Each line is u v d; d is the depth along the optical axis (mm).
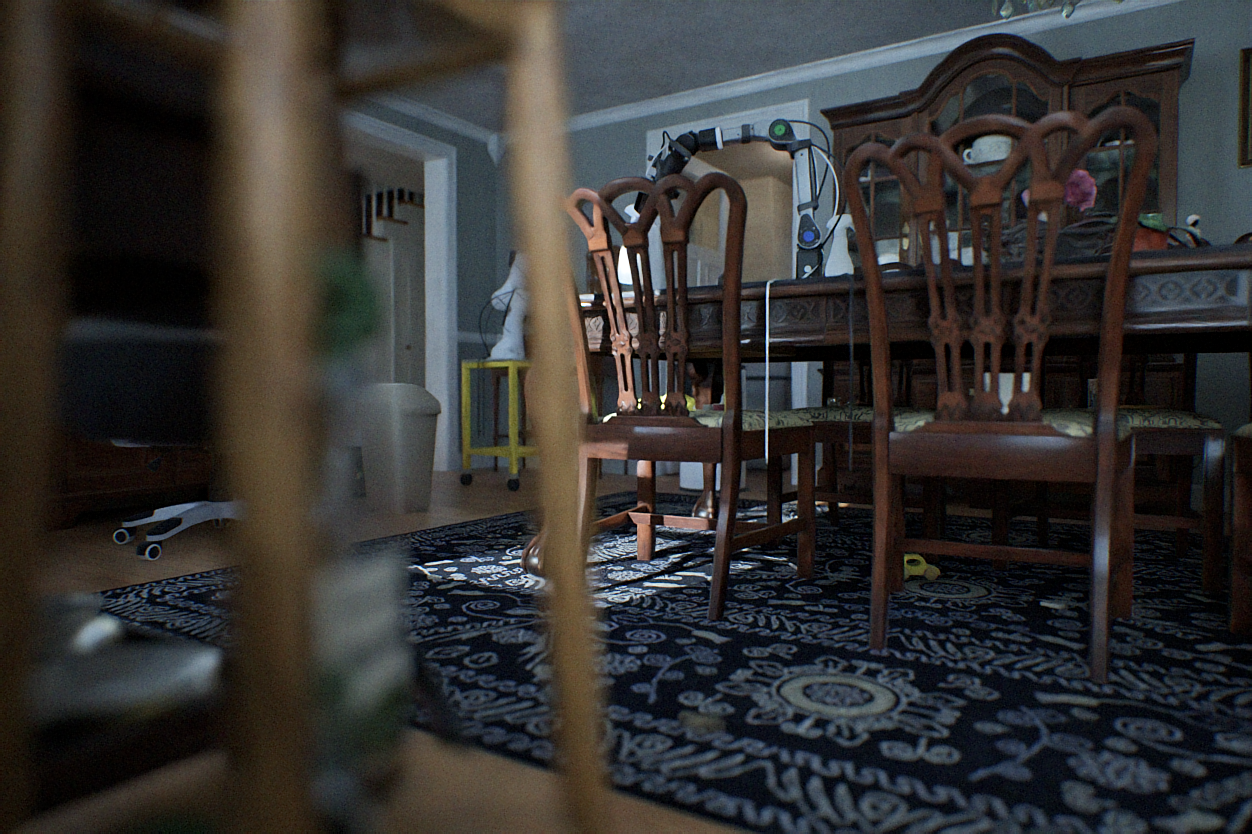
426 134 5170
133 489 3292
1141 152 1384
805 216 2090
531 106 381
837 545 2732
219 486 2793
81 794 517
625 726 1251
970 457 1576
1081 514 2389
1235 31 3484
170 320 798
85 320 890
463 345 5477
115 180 538
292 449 251
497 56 396
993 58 3571
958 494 4113
